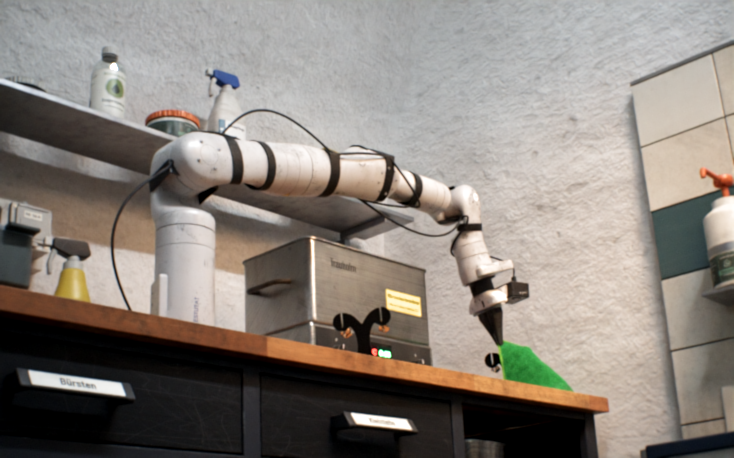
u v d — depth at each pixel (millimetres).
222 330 1297
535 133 2332
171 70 2173
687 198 1970
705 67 2000
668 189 2006
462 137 2495
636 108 2102
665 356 1967
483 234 2379
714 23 2044
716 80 1976
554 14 2362
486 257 2043
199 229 1463
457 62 2570
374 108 2617
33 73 1934
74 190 1978
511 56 2437
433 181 1984
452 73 2575
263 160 1585
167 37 2160
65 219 1932
